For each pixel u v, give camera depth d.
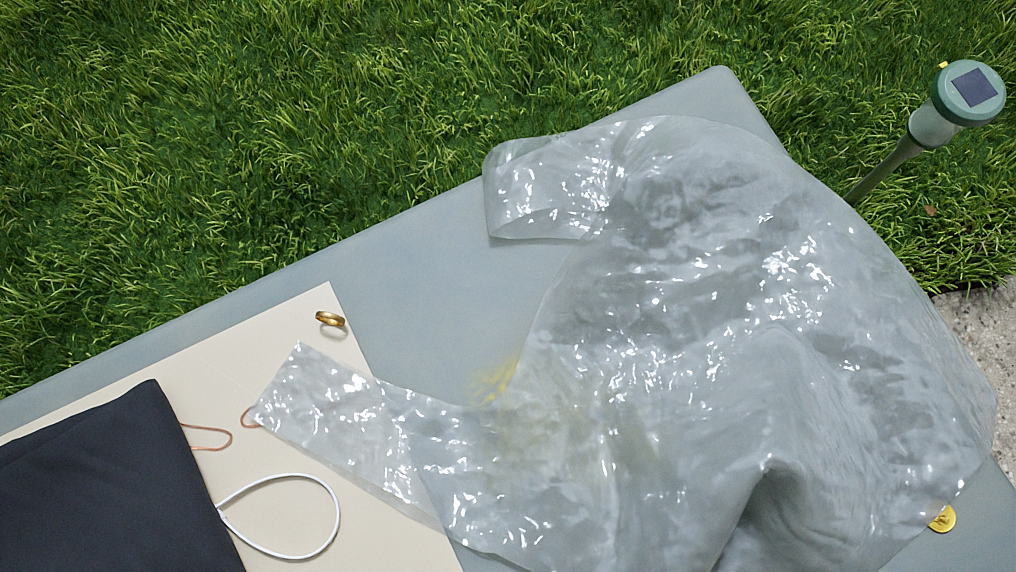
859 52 1.405
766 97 1.351
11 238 1.319
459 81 1.396
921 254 1.281
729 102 0.556
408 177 1.344
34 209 1.334
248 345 0.506
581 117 1.342
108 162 1.309
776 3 1.388
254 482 0.476
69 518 0.468
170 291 1.290
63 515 0.468
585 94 1.368
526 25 1.428
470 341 0.508
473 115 1.377
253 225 1.322
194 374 0.501
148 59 1.415
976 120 0.959
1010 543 0.470
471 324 0.511
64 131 1.376
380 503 0.477
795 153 1.350
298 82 1.399
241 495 0.479
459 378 0.501
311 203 1.309
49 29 1.409
